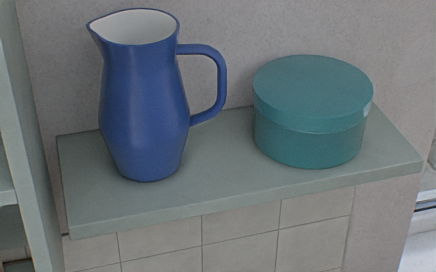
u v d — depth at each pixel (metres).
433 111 1.125
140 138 0.775
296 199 1.144
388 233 1.294
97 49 0.865
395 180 1.204
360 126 0.858
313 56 0.939
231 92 0.973
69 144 0.906
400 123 1.118
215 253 1.166
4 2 0.618
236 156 0.888
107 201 0.809
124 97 0.754
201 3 0.870
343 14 0.948
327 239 1.236
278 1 0.903
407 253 1.569
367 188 1.194
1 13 0.559
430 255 1.564
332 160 0.860
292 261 1.245
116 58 0.727
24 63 0.789
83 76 0.883
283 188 0.838
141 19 0.794
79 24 0.836
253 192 0.827
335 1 0.931
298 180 0.847
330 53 0.984
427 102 1.107
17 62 0.663
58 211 1.011
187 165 0.870
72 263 1.076
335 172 0.862
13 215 0.972
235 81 0.963
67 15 0.824
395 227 1.290
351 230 1.254
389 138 0.927
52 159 0.949
